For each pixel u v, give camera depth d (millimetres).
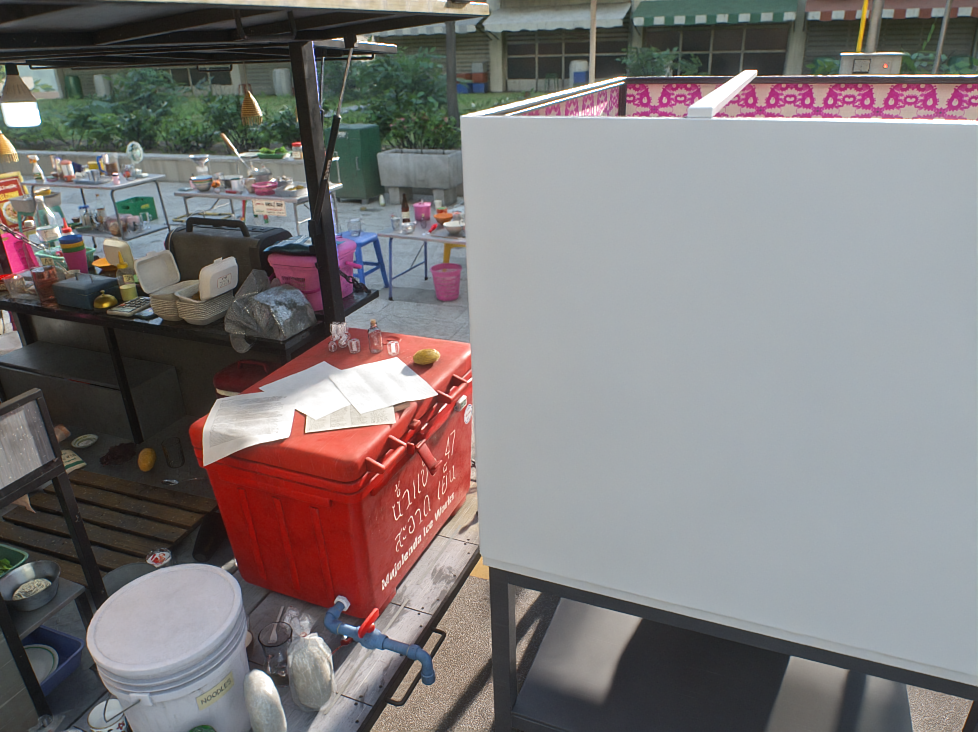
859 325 1065
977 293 986
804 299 1081
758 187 1043
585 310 1228
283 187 5334
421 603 1931
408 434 1792
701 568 1348
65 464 2574
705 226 1095
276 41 1851
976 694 1249
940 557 1159
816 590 1272
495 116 1156
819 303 1075
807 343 1105
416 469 1895
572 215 1169
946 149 933
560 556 1470
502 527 1499
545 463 1390
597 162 1119
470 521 2256
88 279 2691
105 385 2752
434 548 2141
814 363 1113
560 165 1144
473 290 1298
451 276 5163
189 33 1571
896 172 967
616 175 1116
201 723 1443
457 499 2223
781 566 1280
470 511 2305
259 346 2292
